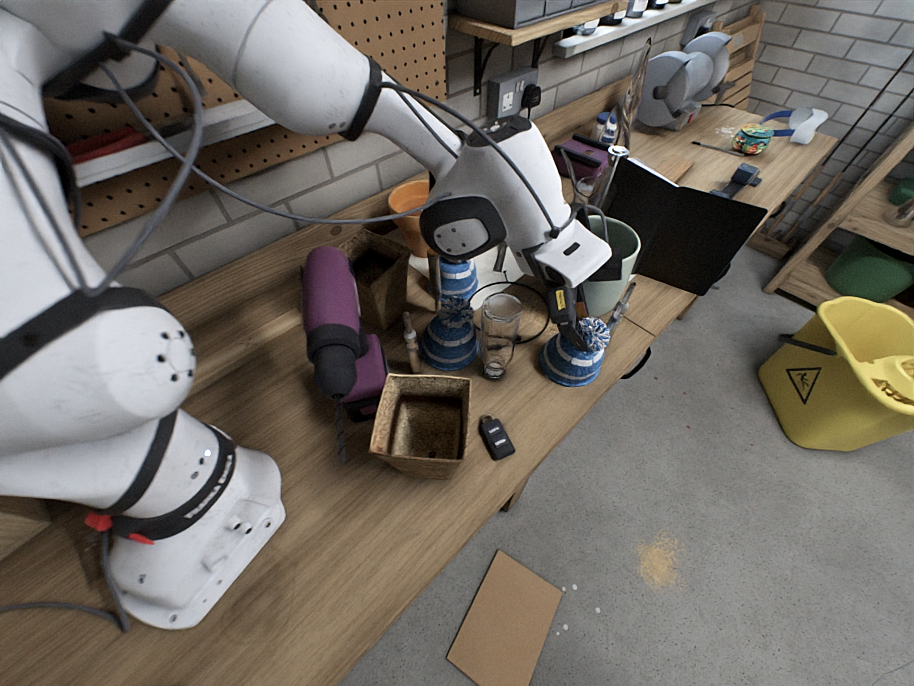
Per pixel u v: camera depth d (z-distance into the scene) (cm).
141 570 41.1
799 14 168.1
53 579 47.4
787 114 123.5
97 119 47.7
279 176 69.7
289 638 43.7
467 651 110.2
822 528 130.9
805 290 187.1
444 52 75.9
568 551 127.0
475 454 57.1
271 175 68.6
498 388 64.1
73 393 23.2
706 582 121.4
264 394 63.7
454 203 41.3
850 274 177.4
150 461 34.5
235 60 33.1
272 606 45.6
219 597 46.1
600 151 102.9
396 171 87.6
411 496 53.4
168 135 49.6
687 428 154.0
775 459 145.9
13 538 48.4
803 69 176.6
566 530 130.9
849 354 124.9
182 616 44.3
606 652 110.8
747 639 112.5
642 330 71.8
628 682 106.8
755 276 209.2
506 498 53.9
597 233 70.3
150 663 42.4
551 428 59.6
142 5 29.1
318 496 53.4
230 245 70.9
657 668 108.6
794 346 148.6
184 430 38.0
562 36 102.1
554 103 113.7
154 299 28.9
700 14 141.2
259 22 31.8
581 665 109.1
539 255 44.2
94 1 27.0
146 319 26.4
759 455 146.9
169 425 36.7
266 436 59.0
